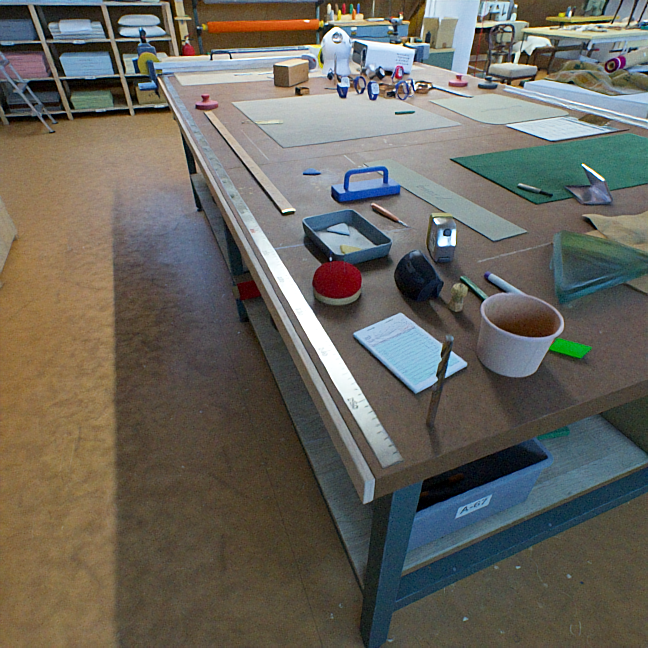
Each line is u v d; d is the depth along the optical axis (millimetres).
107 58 5002
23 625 1122
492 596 1167
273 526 1314
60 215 3078
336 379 553
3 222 2594
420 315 661
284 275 751
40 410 1675
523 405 520
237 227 904
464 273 757
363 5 6716
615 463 1175
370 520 1049
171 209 3165
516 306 588
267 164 1218
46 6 5417
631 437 1228
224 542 1277
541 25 8602
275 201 990
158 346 1967
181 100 1873
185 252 2658
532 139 1397
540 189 1025
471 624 1117
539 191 1025
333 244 834
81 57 4914
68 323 2102
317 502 1373
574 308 674
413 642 1086
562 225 905
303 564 1229
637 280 730
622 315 660
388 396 531
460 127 1520
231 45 6947
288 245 840
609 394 538
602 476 1144
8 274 2455
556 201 1003
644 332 628
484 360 571
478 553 1007
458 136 1432
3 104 5516
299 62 2149
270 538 1286
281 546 1268
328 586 1184
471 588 1181
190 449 1531
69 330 2060
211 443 1551
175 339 2006
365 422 498
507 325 607
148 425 1615
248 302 1768
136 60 2299
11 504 1377
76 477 1448
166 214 3096
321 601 1156
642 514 1347
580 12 8476
